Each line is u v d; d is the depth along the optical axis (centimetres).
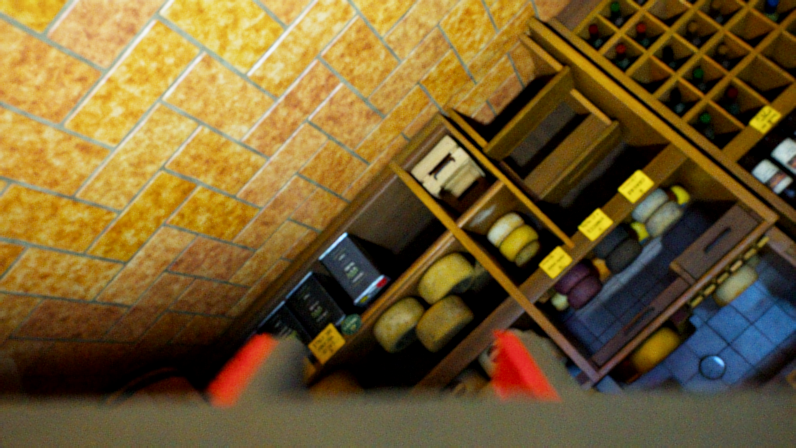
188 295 216.0
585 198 255.2
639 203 205.6
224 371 255.7
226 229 202.7
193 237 194.6
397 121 221.8
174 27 137.2
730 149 209.2
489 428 5.7
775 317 225.1
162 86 146.2
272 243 226.8
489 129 274.0
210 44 146.4
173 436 5.7
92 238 167.0
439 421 5.9
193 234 193.8
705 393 6.3
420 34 194.5
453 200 271.0
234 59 154.2
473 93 242.2
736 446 5.4
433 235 275.1
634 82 223.7
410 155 235.2
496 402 6.2
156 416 6.1
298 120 186.5
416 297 244.9
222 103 162.1
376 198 237.9
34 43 119.9
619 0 236.0
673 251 240.5
